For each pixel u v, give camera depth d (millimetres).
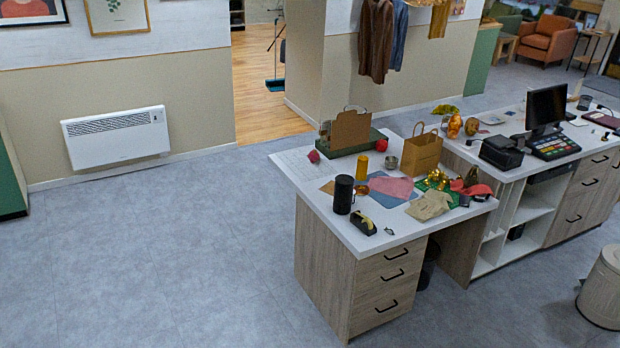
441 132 2907
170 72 3790
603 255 2628
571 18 8935
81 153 3665
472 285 2985
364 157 2607
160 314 2682
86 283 2872
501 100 5853
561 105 2757
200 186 3869
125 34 3481
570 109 3321
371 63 4474
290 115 5203
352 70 4725
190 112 4051
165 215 3503
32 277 2900
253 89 5858
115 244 3196
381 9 4091
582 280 2971
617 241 3445
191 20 3674
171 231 3341
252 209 3613
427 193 2557
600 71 6882
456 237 2906
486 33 5535
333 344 2547
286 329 2623
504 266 3155
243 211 3586
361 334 2613
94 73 3504
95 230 3319
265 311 2730
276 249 3214
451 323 2708
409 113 5382
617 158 3076
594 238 3465
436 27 4612
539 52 6930
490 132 2934
